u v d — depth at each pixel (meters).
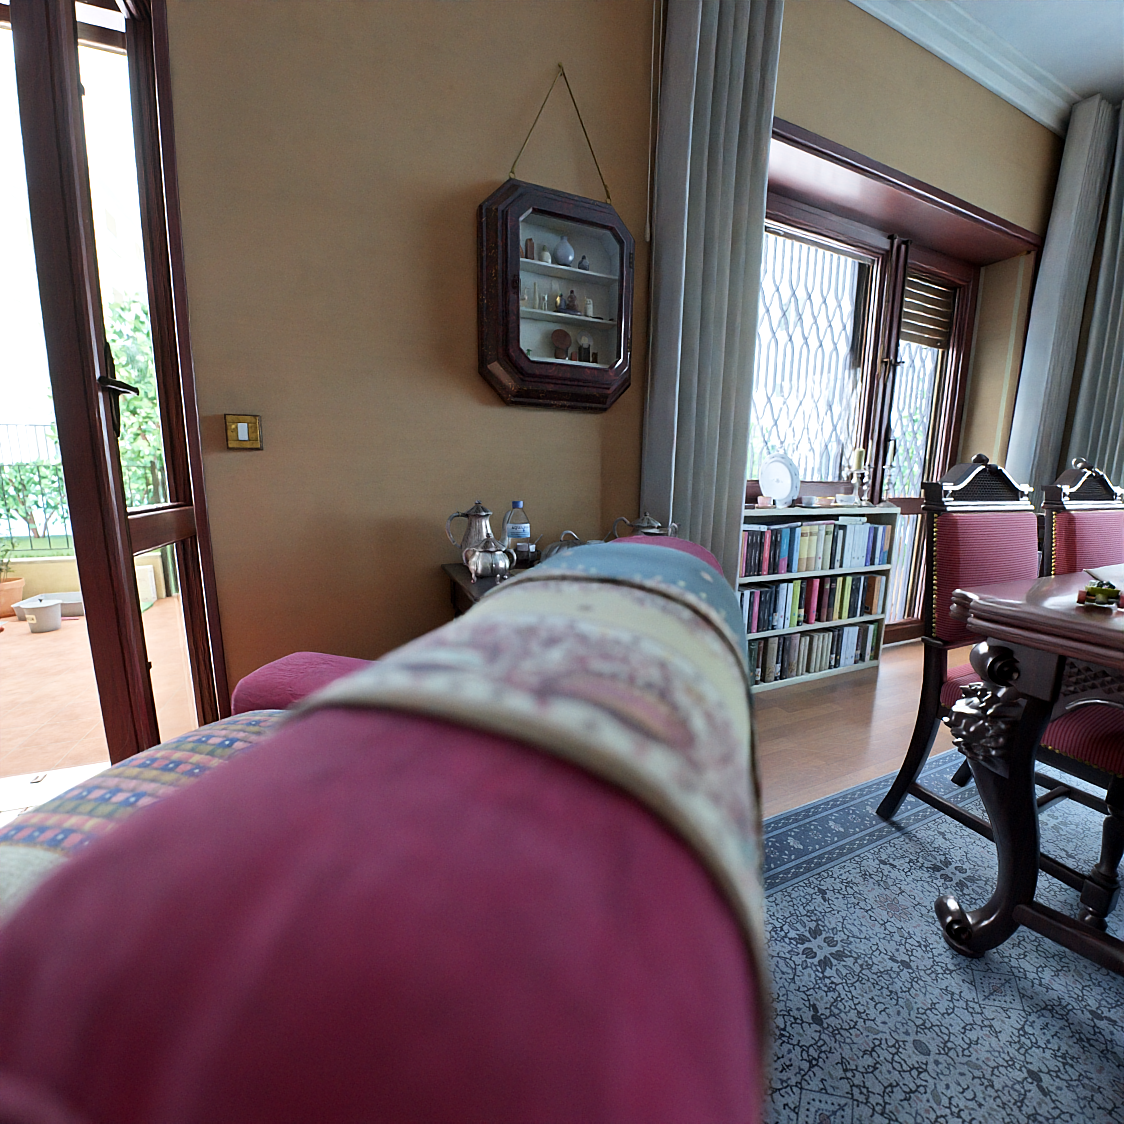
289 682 0.929
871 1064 0.795
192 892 0.097
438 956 0.088
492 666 0.201
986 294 2.700
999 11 1.878
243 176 1.165
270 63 1.146
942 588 1.227
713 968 0.115
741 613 0.447
